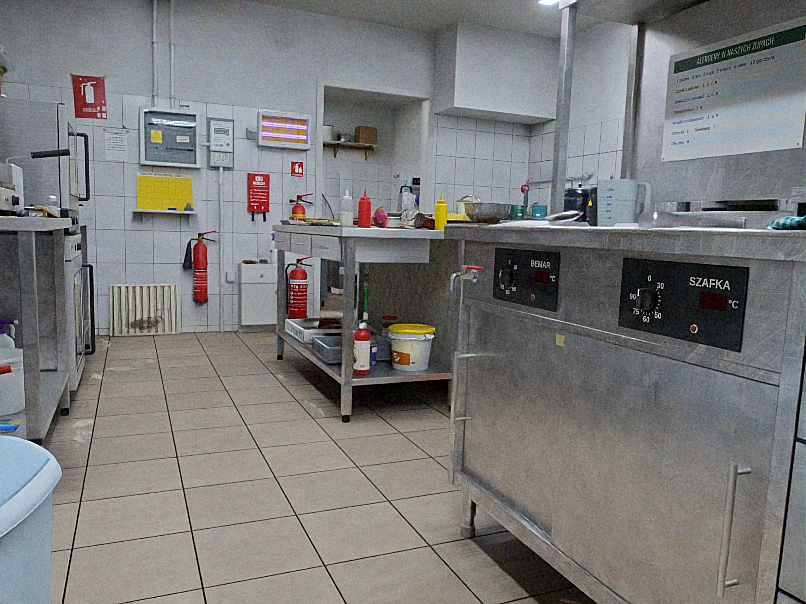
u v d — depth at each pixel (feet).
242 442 8.306
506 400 5.219
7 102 8.574
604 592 4.034
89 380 11.199
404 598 4.928
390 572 5.294
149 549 5.529
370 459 7.855
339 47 16.994
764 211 5.171
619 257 3.864
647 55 6.096
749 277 3.051
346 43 17.055
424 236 9.340
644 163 6.160
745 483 3.101
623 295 3.826
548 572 5.379
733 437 3.159
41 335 9.080
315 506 6.489
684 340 3.411
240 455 7.840
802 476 2.805
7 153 8.652
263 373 12.165
